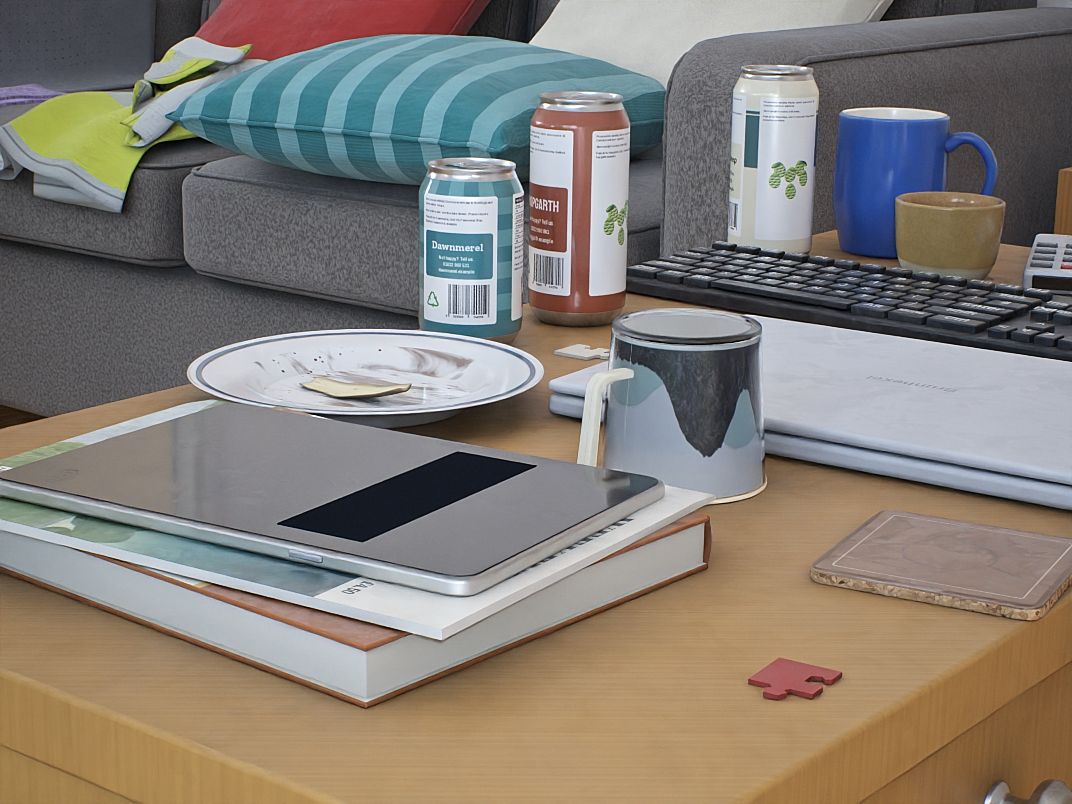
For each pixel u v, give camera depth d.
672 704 0.734
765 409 1.063
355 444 0.933
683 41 2.248
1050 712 0.877
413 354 1.204
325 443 0.934
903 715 0.743
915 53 1.991
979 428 1.033
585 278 1.335
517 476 0.888
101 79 2.974
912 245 1.480
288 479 0.875
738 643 0.794
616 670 0.765
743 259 1.493
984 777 0.832
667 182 1.896
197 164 2.352
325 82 2.068
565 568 0.792
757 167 1.549
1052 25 2.246
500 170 1.249
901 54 1.970
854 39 1.927
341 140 2.044
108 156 2.347
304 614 0.749
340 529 0.807
